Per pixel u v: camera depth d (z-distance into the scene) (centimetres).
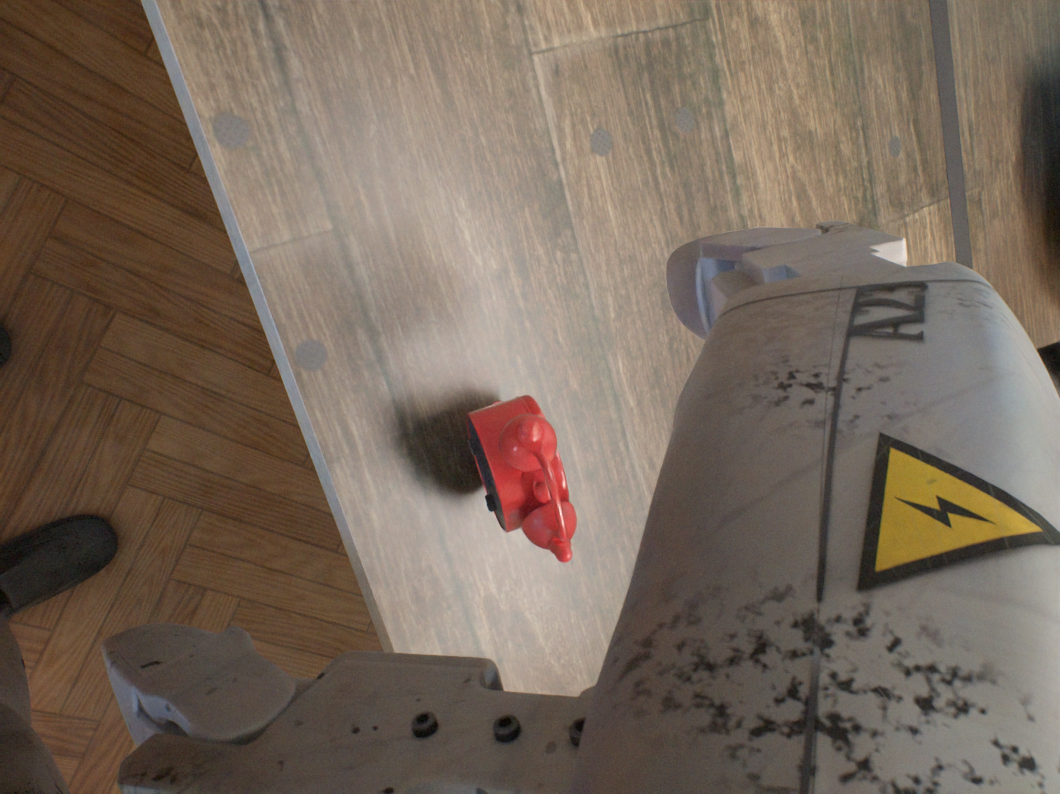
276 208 21.4
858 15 32.4
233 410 92.8
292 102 21.3
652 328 28.6
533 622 27.4
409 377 24.0
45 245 81.4
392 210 23.1
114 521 87.6
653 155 27.8
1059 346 8.3
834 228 14.2
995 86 37.9
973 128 37.4
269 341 23.3
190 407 90.3
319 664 101.8
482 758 7.3
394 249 23.3
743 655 5.3
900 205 35.2
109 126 83.2
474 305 24.8
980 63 37.1
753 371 7.5
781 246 13.6
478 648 26.3
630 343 28.2
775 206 31.2
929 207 36.3
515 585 26.8
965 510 5.3
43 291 81.7
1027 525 5.2
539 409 22.8
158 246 86.8
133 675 10.3
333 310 22.5
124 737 90.6
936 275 8.5
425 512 24.8
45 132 80.3
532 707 7.8
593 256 27.0
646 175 27.7
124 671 10.5
